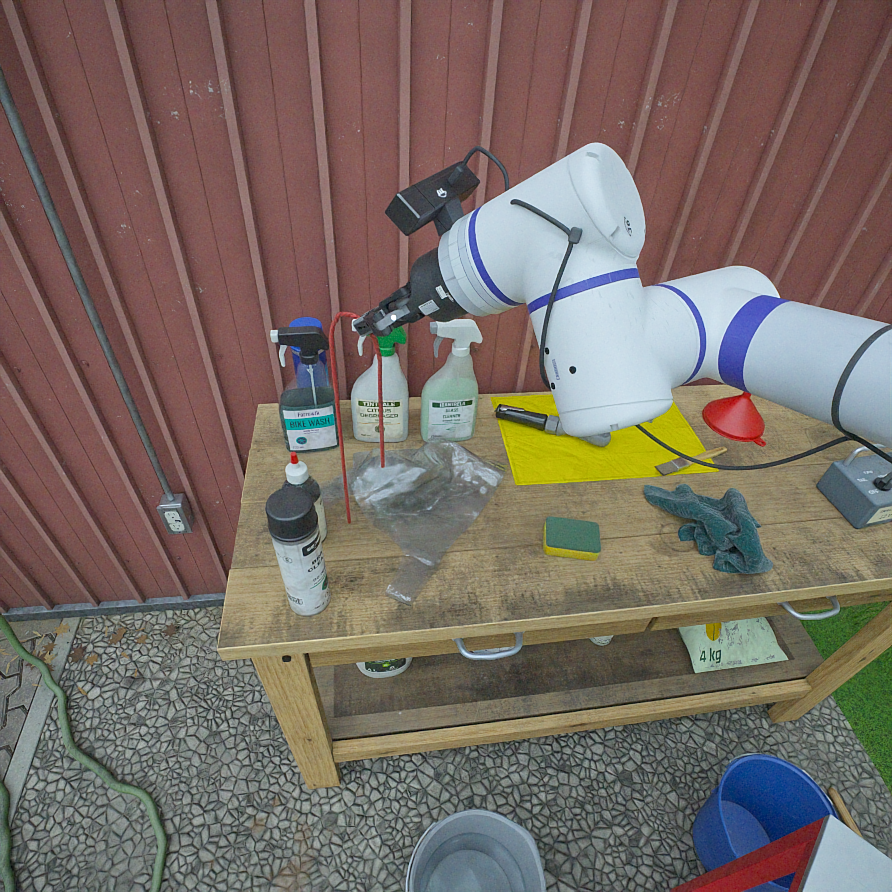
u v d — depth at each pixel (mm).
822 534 1042
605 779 1489
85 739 1484
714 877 1080
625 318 449
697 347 483
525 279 482
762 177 1056
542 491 1085
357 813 1400
